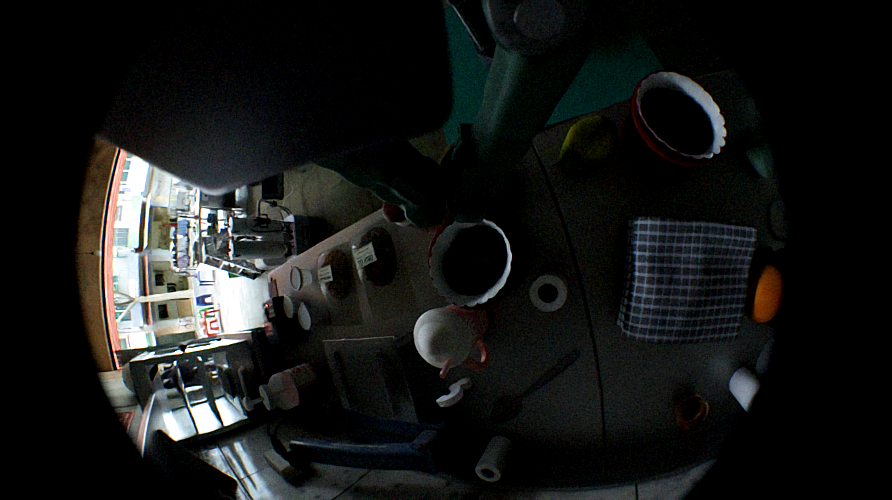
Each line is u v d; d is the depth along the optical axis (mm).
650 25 680
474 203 104
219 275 4452
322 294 598
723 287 153
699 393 186
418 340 300
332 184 1940
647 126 179
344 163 78
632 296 218
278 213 2514
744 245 132
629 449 233
